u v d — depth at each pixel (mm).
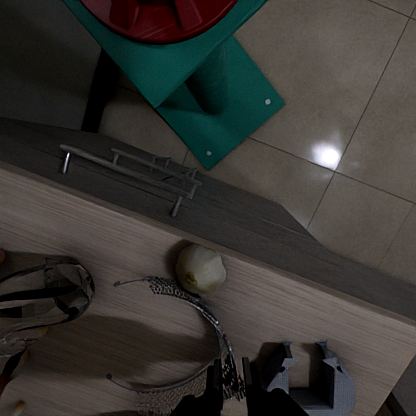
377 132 989
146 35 261
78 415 301
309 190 1047
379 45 929
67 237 256
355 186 1034
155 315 269
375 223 1060
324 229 1077
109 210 249
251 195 901
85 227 253
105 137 903
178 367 281
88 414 300
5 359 290
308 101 979
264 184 1051
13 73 608
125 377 287
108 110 1024
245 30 941
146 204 348
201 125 1004
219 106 881
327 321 260
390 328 258
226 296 260
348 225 1068
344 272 399
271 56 954
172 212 340
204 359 277
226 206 544
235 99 978
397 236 1067
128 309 269
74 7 268
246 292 258
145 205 342
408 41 921
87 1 258
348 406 251
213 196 599
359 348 264
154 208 345
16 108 652
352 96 967
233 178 1053
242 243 344
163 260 256
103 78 943
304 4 915
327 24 924
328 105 978
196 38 268
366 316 257
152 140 1039
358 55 939
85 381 291
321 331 263
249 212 578
